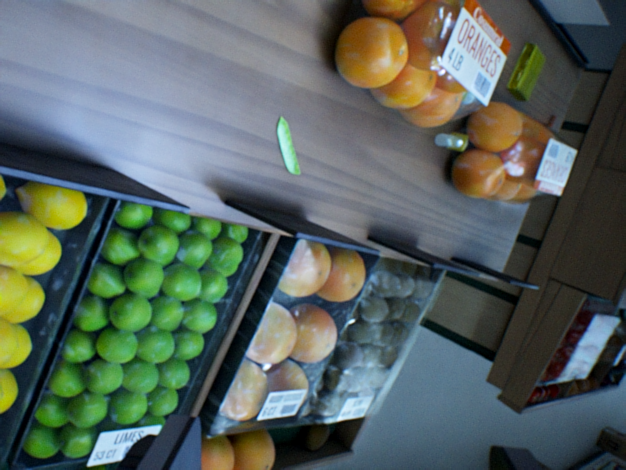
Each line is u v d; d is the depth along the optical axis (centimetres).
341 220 72.0
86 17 42.5
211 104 52.7
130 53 45.8
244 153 57.4
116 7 43.8
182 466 12.1
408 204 81.7
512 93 92.4
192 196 54.6
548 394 229.1
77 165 43.0
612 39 383.7
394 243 80.2
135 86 47.0
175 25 47.7
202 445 90.6
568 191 210.2
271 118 58.4
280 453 115.1
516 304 224.2
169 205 39.8
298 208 65.7
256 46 54.2
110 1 43.3
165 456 11.6
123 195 37.0
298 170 63.1
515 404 211.4
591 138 207.9
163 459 11.5
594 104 216.4
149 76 47.5
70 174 36.8
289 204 64.4
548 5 87.2
